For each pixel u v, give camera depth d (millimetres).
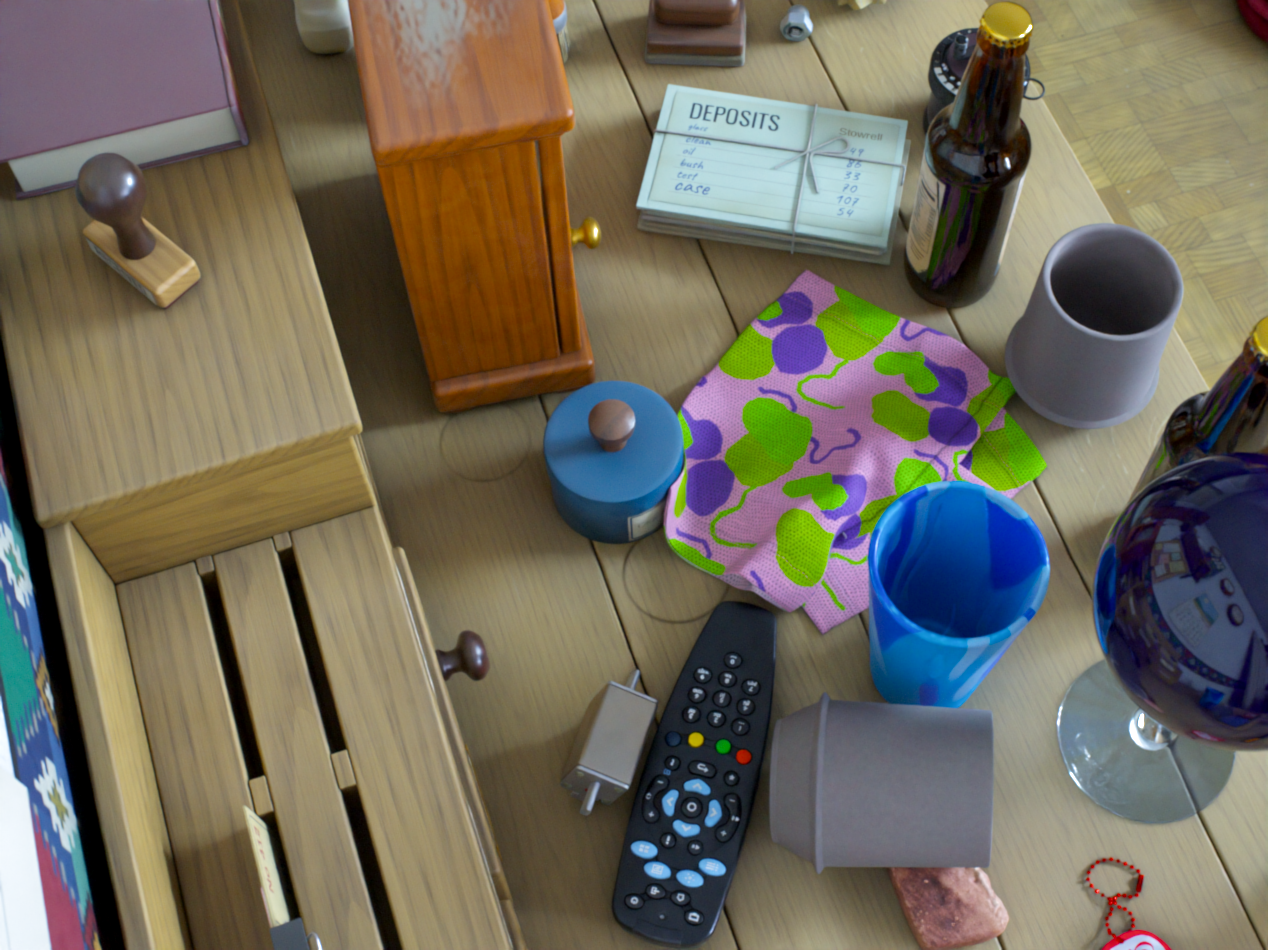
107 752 724
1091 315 1040
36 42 856
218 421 786
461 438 1029
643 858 881
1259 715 721
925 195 993
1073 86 2116
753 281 1080
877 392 1030
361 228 1103
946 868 886
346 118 1146
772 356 1051
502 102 815
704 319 1067
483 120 810
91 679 740
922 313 1068
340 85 1160
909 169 1121
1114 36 2154
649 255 1090
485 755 935
